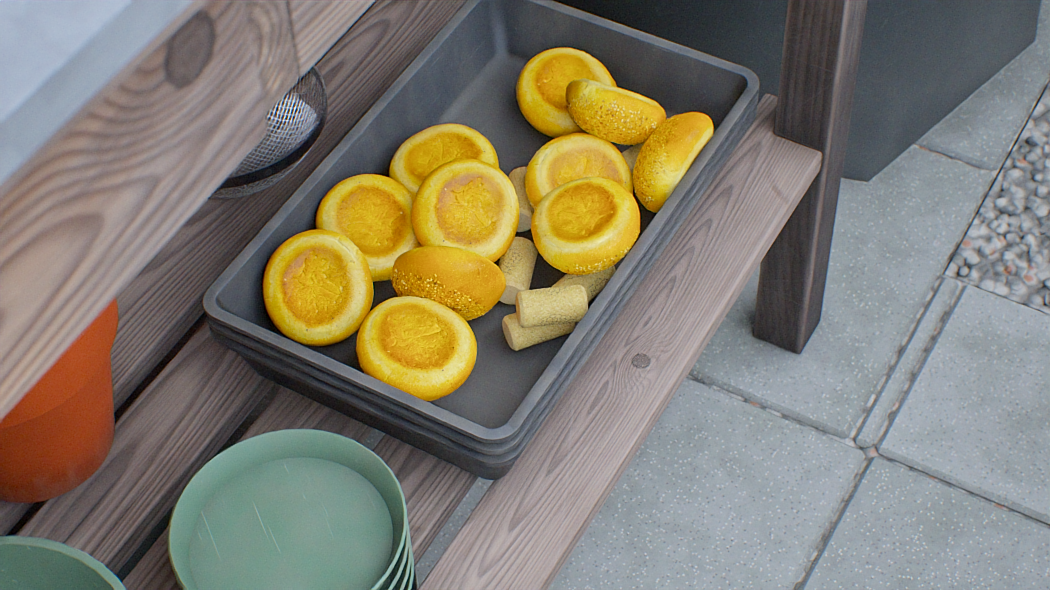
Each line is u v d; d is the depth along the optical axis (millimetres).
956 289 1551
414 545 1104
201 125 558
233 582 1026
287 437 1076
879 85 1551
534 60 1297
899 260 1568
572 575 1366
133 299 1245
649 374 1187
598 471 1136
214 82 555
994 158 1648
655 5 1553
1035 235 1587
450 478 1136
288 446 1079
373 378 1091
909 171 1640
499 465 1078
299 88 1326
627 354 1199
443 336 1116
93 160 514
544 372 1090
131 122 524
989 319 1520
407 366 1099
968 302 1533
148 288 1251
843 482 1415
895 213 1606
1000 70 1726
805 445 1440
